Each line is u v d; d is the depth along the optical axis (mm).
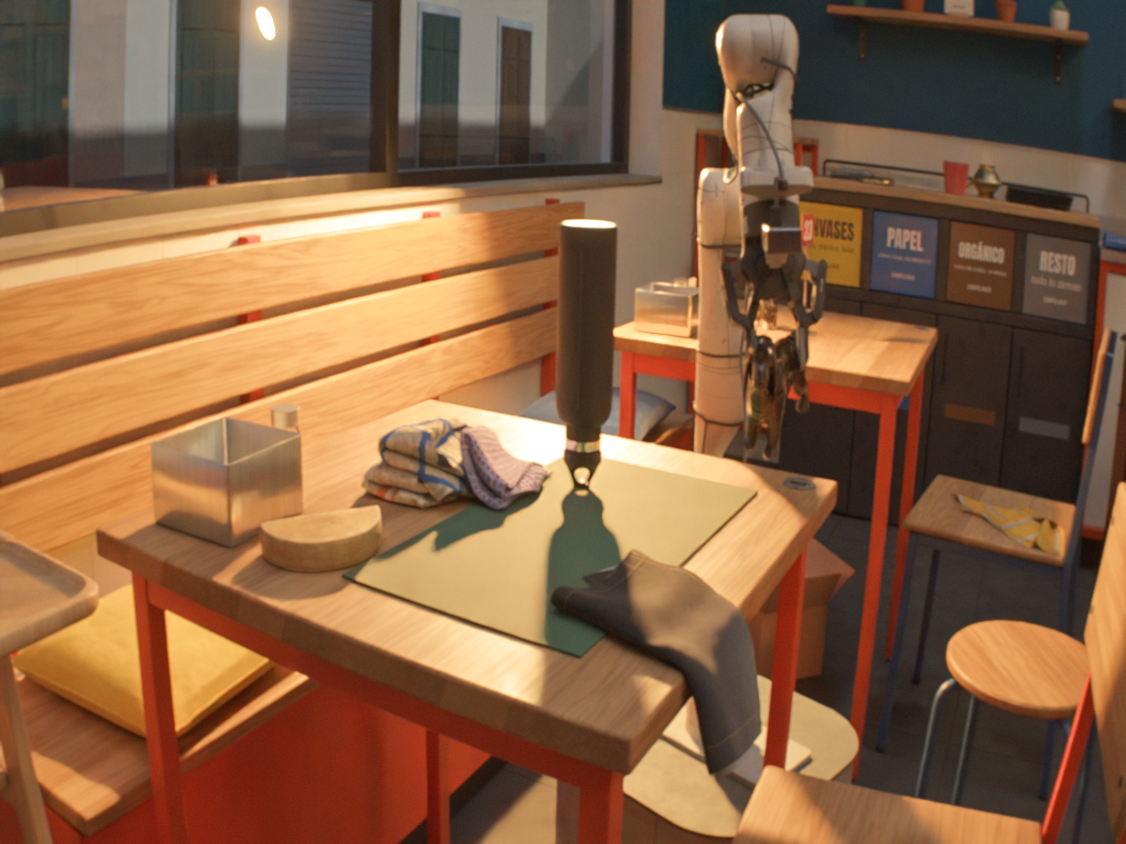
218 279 1779
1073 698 1458
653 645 884
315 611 949
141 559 1058
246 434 1215
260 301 1887
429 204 2450
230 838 1405
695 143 4059
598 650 903
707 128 3999
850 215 3624
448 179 2740
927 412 3579
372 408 2246
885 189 3528
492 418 1599
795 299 1188
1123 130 3450
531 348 2879
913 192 3478
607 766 784
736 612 966
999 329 3398
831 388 2088
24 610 831
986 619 2956
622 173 3756
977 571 3310
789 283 1190
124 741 1295
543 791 2162
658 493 1290
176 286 1688
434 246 2396
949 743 2314
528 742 860
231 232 1866
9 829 1256
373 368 2234
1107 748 838
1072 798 2052
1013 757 2234
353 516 1086
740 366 1539
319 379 2153
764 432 4390
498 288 2682
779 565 1116
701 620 940
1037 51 3583
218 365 1804
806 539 1225
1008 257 3349
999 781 2146
